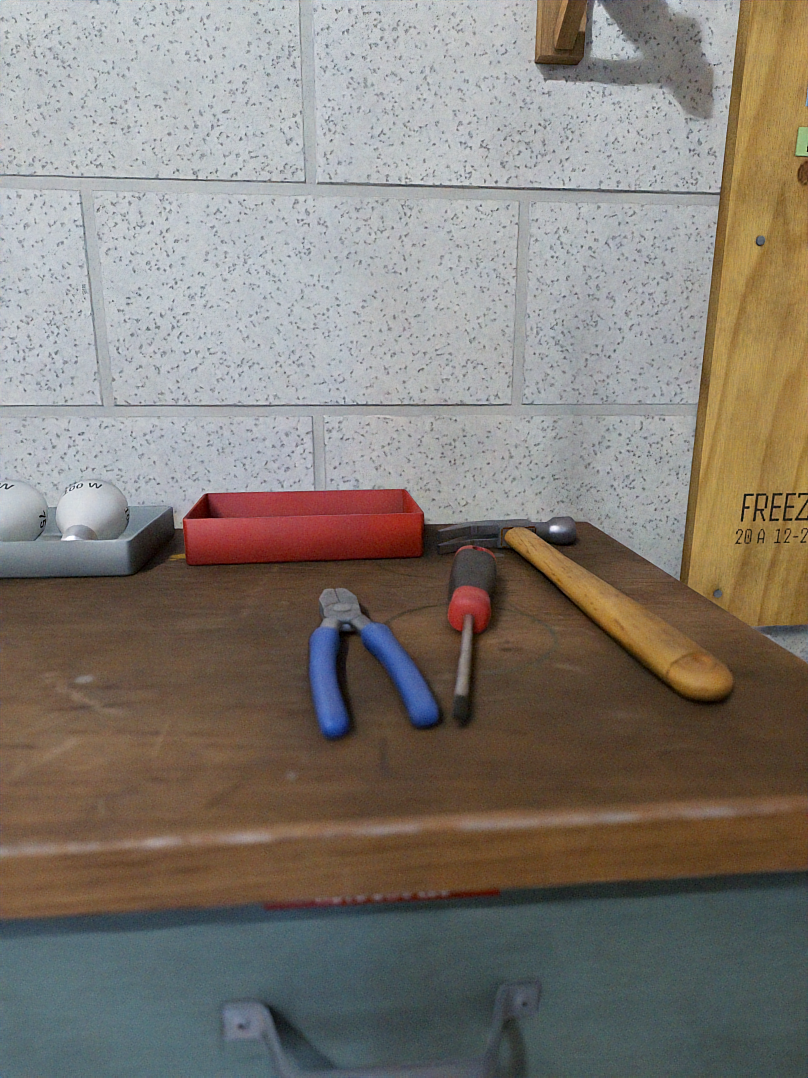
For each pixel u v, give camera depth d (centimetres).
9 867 23.0
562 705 32.8
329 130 61.4
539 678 35.6
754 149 63.1
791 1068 31.2
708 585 73.5
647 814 24.9
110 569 52.3
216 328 64.7
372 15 59.5
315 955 27.4
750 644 40.1
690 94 63.3
